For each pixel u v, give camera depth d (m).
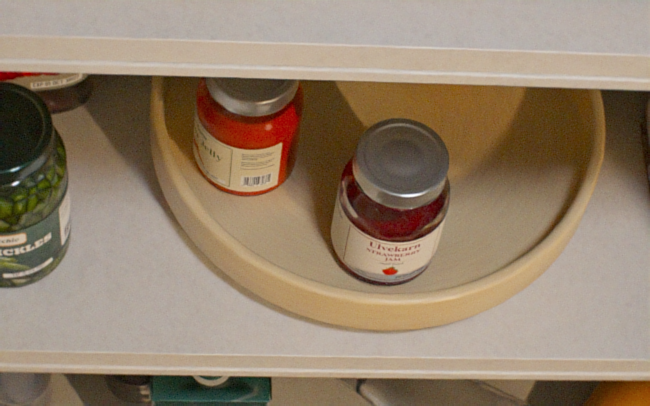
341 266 1.166
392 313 1.133
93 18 0.864
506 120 1.242
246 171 1.156
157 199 1.211
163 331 1.157
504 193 1.209
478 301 1.147
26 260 1.132
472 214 1.197
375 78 0.890
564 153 1.231
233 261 1.144
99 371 1.164
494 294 1.151
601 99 1.226
